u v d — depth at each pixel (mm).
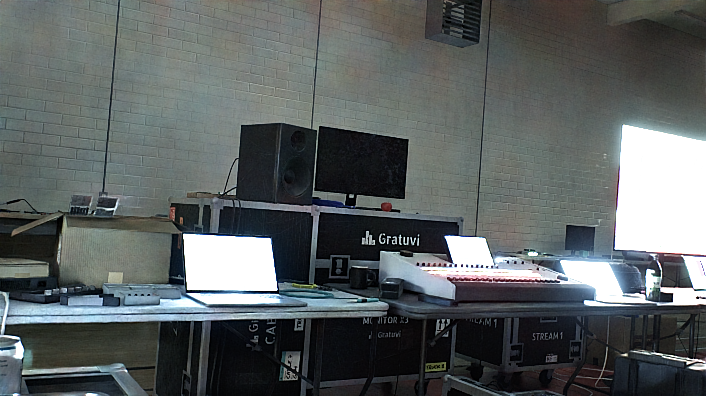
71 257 2280
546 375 4554
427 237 3864
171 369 3356
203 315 2081
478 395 2335
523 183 9382
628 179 4369
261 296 2352
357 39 7886
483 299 2724
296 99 7462
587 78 10090
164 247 2420
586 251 9377
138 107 6537
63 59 6170
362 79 7929
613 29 10408
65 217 2255
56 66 6139
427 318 2452
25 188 6011
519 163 9337
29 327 5282
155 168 6631
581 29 10008
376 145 3858
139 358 4488
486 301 2801
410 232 3798
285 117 7391
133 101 6511
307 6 7526
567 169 9869
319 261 3481
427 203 8469
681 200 4675
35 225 2268
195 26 6836
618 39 10476
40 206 6078
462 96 8766
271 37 7292
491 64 9037
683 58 11413
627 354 2646
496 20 9079
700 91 11694
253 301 2206
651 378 2530
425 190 8450
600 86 10253
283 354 3214
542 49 9563
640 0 9810
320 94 7626
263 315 2188
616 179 10480
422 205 8427
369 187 3835
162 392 3452
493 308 2619
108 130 6367
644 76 10838
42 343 4737
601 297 3251
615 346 5236
